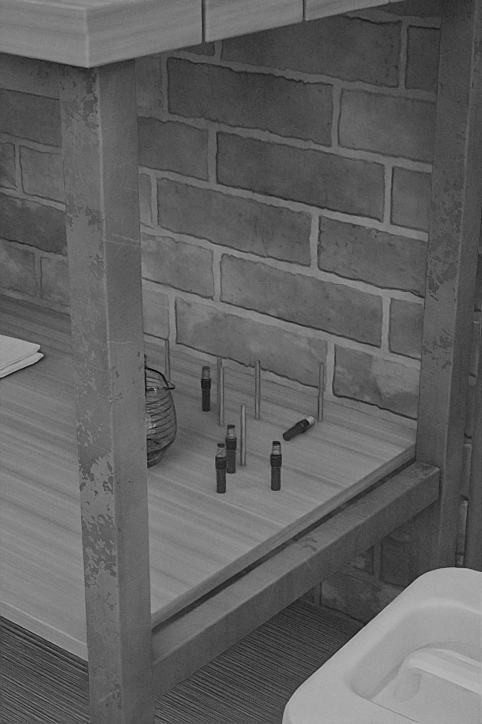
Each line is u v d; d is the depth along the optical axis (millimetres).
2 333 1808
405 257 1525
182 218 1724
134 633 1129
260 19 1023
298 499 1398
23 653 1690
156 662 1174
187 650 1205
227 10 991
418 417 1501
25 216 1915
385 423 1562
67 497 1400
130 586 1109
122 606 1107
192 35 969
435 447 1499
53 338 1793
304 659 1681
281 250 1636
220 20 988
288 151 1583
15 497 1400
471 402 1528
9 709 1589
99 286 998
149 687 1165
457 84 1342
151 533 1335
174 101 1672
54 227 1884
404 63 1448
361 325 1594
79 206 985
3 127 1887
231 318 1723
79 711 1587
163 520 1358
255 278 1677
